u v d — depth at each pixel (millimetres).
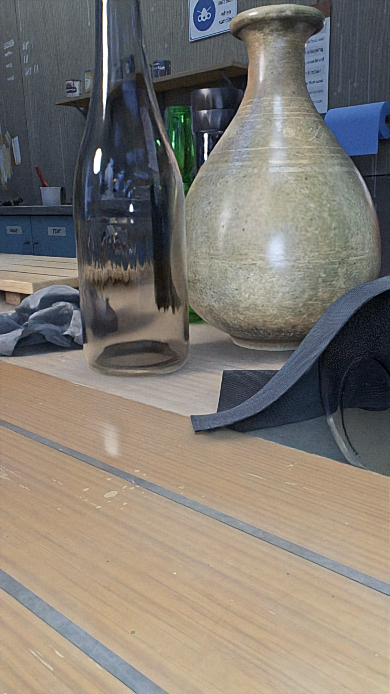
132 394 418
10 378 333
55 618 139
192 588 149
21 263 975
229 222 462
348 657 126
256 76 492
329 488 198
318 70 2447
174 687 119
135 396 413
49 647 131
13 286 763
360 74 2336
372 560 159
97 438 245
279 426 352
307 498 192
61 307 574
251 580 152
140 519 182
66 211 2698
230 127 502
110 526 178
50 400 294
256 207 454
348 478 205
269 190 454
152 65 3074
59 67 3593
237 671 123
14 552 167
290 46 481
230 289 471
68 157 3707
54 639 133
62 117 3668
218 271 471
